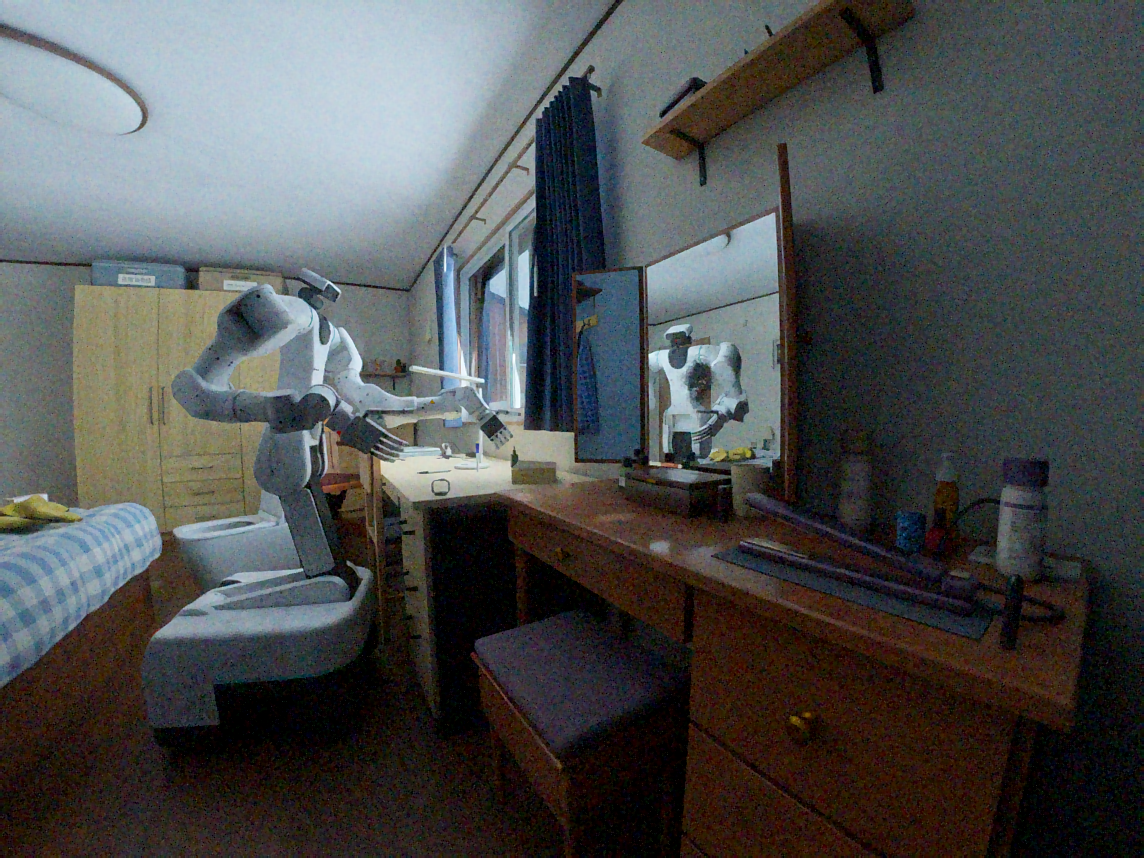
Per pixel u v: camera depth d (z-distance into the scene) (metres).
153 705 0.925
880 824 0.323
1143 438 0.396
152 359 2.849
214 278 3.097
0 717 0.766
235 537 1.859
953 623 0.323
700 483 0.781
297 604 1.172
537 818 0.872
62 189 1.910
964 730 0.275
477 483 1.350
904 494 0.656
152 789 0.843
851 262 0.713
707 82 0.868
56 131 1.494
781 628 0.424
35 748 0.850
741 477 0.757
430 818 0.863
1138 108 0.376
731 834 0.472
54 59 1.134
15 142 1.518
